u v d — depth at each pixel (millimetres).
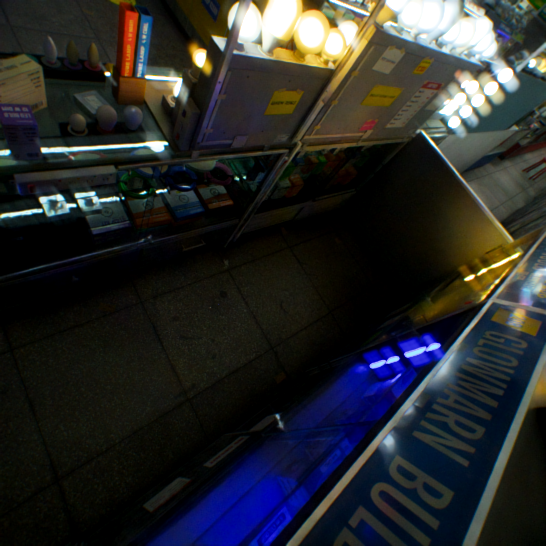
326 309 2357
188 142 1106
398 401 692
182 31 3305
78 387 1434
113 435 1408
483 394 663
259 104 1122
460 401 652
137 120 993
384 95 1536
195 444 1540
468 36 1447
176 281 1914
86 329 1564
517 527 469
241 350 1891
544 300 1002
